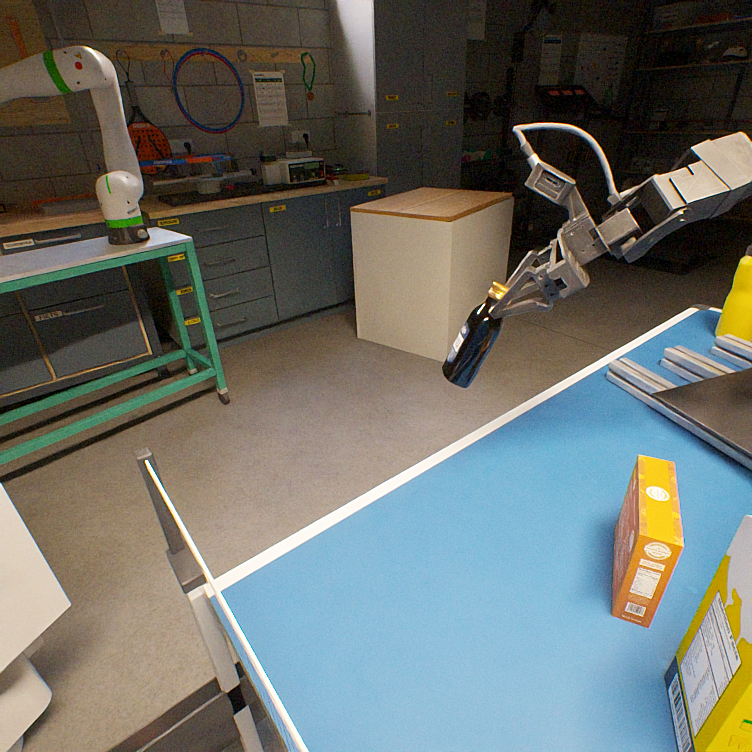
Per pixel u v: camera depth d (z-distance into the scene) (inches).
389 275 102.19
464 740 16.51
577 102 169.87
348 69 119.95
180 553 23.85
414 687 18.07
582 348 106.84
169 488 71.94
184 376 102.66
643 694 17.56
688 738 15.26
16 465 78.21
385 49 112.30
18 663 38.37
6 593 32.49
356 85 119.59
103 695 46.46
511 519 25.16
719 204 19.24
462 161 157.11
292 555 23.66
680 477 27.43
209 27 104.30
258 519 65.75
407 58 116.72
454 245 91.14
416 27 115.07
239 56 107.95
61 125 95.19
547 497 26.45
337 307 130.25
